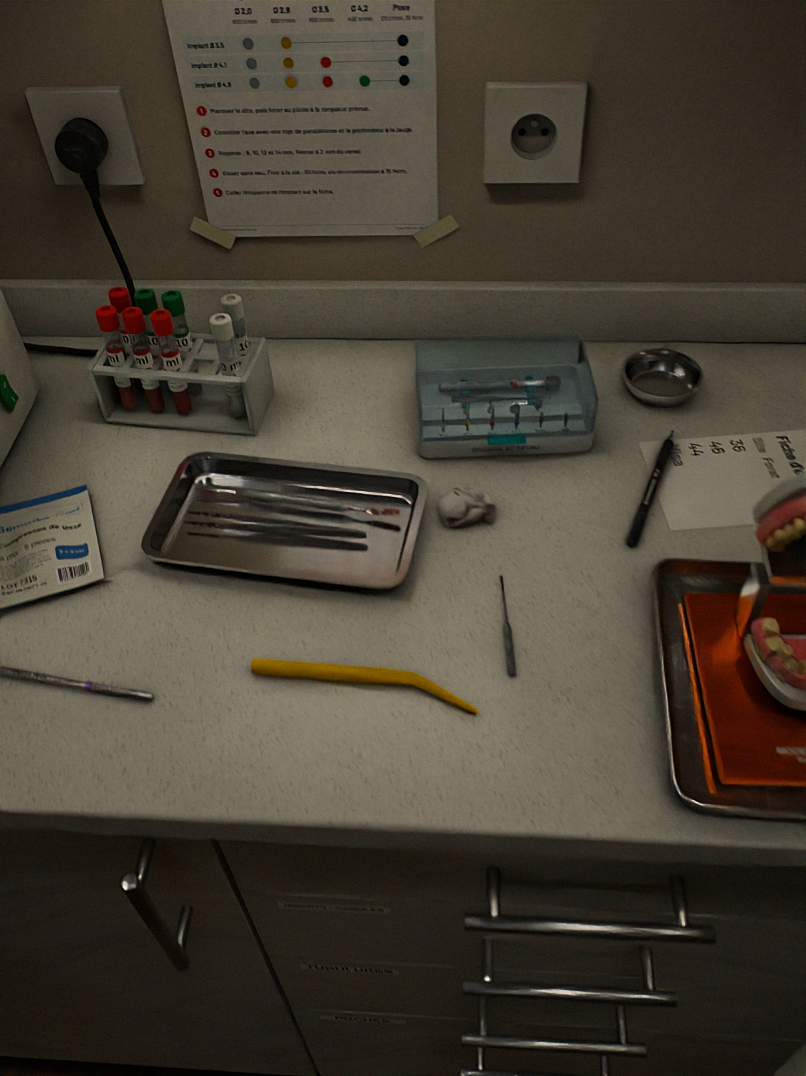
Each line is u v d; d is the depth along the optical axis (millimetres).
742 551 717
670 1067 1027
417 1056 1064
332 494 775
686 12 697
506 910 717
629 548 723
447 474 787
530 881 673
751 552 716
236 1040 1065
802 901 667
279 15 714
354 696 642
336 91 754
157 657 670
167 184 828
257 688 649
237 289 885
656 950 760
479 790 591
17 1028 1091
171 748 620
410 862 662
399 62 735
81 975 917
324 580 692
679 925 625
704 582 694
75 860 700
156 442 828
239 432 828
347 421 838
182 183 826
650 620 676
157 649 675
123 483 794
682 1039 943
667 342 899
